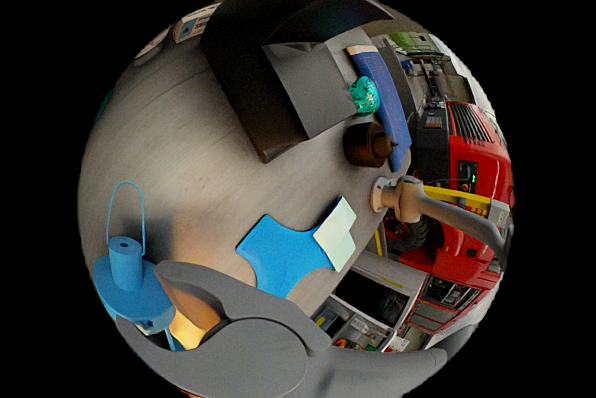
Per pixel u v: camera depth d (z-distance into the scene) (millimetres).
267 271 264
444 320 2452
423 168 1334
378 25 388
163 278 79
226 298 73
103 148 86
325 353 59
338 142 323
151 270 136
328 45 263
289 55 106
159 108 132
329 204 336
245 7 54
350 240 384
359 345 3331
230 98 179
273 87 119
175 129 154
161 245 165
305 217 303
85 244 61
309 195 299
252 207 238
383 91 389
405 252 2544
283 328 62
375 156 306
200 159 183
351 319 1058
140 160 133
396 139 465
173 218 173
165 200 163
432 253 2152
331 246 338
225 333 54
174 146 159
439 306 2349
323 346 54
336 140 319
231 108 191
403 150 516
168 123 146
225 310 66
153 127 135
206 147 184
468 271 1333
